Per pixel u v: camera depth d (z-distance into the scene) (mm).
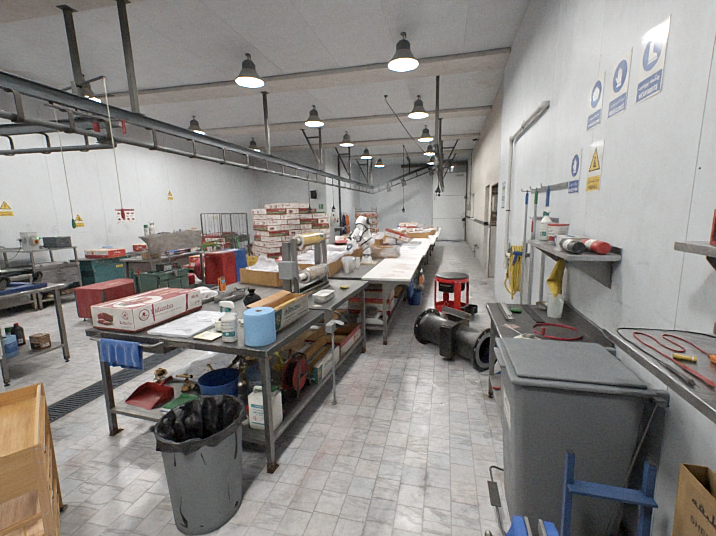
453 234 17729
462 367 3584
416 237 9586
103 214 7964
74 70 4008
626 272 1751
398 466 2227
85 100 3410
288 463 2273
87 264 7013
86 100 3419
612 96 1940
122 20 3770
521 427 1525
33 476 1352
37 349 3747
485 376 3386
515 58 4820
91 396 3177
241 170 13184
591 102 2218
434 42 4959
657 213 1508
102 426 2725
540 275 3078
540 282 3084
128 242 8585
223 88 6414
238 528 1823
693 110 1311
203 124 9298
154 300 2557
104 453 2420
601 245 1834
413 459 2286
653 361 978
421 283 4976
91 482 2166
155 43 4882
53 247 6305
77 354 4137
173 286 5420
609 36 2007
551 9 3172
